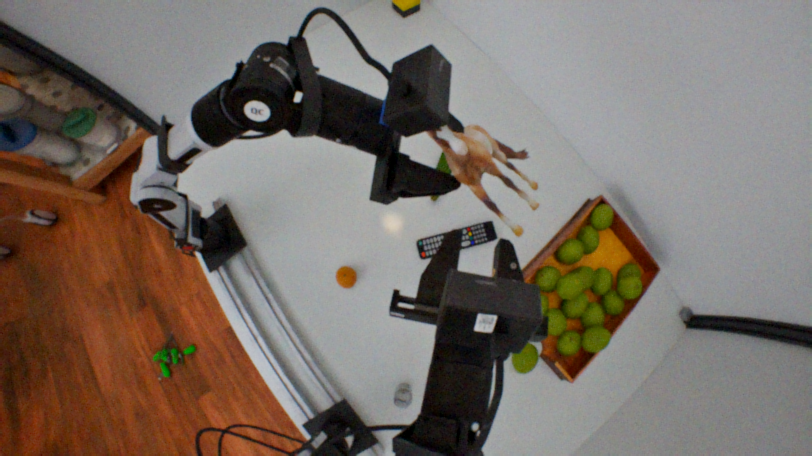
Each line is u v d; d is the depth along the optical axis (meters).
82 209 1.661
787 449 0.395
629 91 0.561
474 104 0.870
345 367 0.702
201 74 0.790
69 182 1.442
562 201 0.802
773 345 0.501
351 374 0.698
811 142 0.348
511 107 0.869
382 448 0.642
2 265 1.564
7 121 1.323
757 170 0.403
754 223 0.446
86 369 1.410
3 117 1.383
